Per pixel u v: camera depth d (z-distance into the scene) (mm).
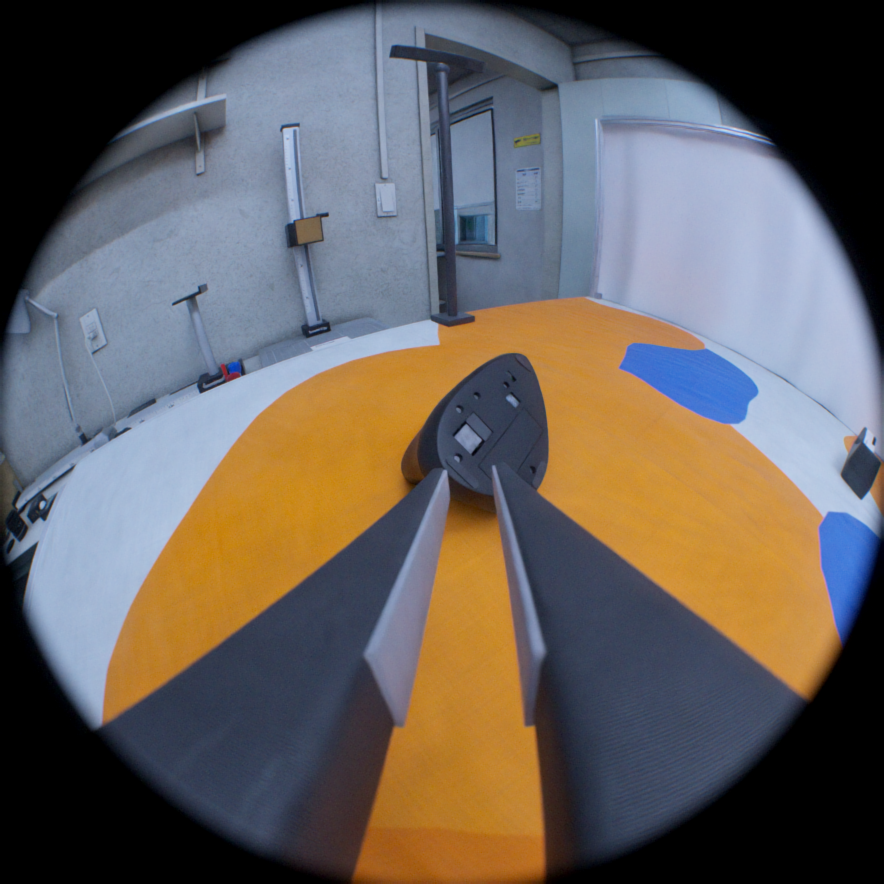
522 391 189
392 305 1024
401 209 834
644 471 215
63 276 279
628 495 197
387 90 519
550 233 1320
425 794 70
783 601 99
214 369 624
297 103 430
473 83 1101
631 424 266
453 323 510
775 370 416
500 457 162
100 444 361
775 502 165
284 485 222
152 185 348
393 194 783
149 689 82
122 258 410
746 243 346
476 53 501
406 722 99
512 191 1508
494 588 154
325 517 197
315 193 662
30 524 246
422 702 107
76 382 454
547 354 403
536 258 1655
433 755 86
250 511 200
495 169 1542
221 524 189
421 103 593
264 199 590
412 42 386
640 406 292
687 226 458
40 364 321
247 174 512
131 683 79
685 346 474
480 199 1806
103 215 287
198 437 284
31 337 258
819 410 293
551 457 235
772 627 90
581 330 501
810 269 224
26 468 348
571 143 879
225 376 616
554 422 272
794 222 197
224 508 202
